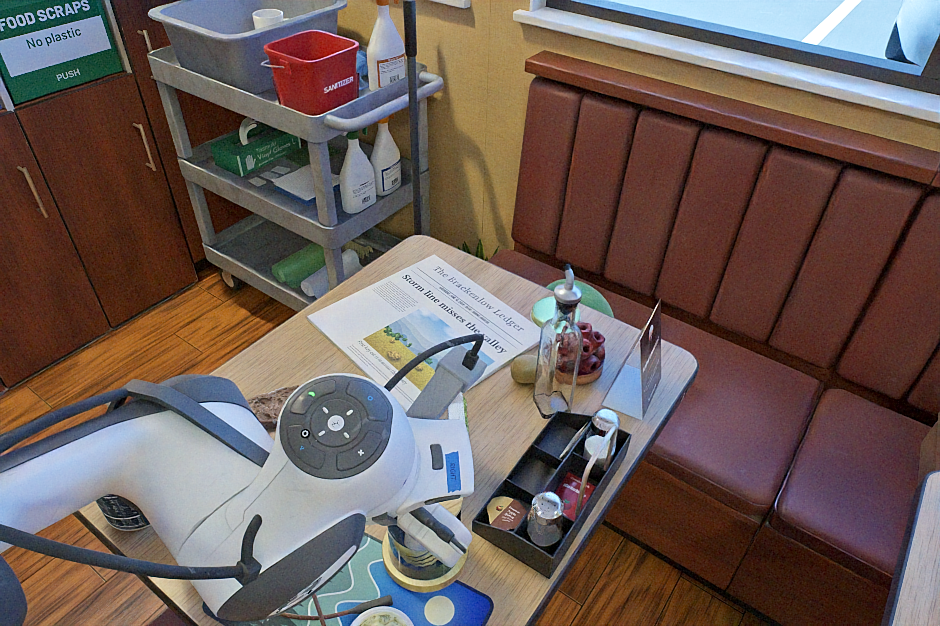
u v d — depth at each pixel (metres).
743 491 1.224
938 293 1.250
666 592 1.545
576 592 1.541
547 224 1.715
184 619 0.752
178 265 2.279
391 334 1.096
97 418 0.420
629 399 1.006
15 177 1.747
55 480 0.376
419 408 0.606
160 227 2.162
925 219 1.210
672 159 1.439
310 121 1.509
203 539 0.417
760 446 1.295
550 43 1.564
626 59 1.474
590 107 1.499
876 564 1.124
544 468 0.903
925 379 1.338
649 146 1.457
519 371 1.000
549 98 1.549
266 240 2.270
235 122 2.237
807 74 1.282
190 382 0.463
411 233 2.235
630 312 1.596
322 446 0.405
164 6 1.723
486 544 0.820
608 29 1.465
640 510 1.475
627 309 1.604
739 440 1.305
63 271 1.955
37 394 1.973
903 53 4.098
